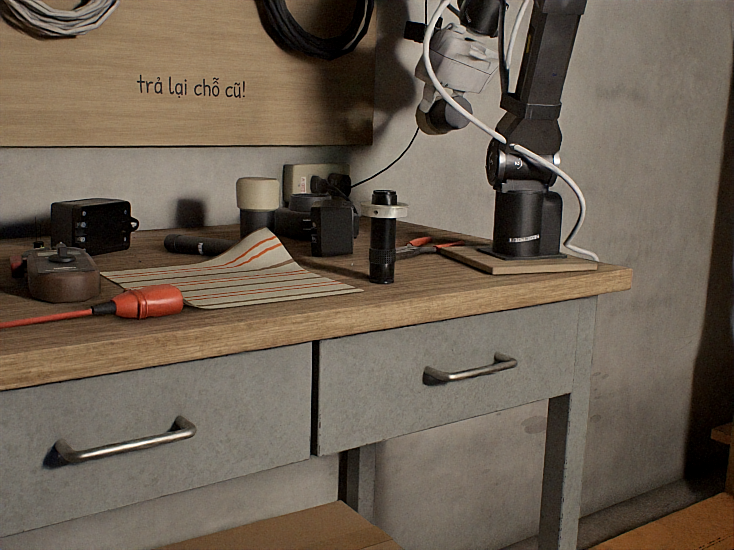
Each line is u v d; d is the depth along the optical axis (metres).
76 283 0.842
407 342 0.944
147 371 0.767
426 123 1.313
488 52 1.314
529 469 1.983
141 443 0.734
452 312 0.946
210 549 1.254
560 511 1.177
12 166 1.200
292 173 1.429
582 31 1.830
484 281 1.010
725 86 2.171
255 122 1.391
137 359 0.736
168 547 1.256
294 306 0.858
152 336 0.741
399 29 1.549
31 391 0.709
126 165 1.296
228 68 1.347
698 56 2.084
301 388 0.870
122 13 1.235
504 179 1.097
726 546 1.889
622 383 2.136
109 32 1.229
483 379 1.026
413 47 1.575
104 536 1.383
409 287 0.964
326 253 1.131
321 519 1.355
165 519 1.443
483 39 1.671
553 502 1.186
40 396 0.714
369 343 0.912
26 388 0.706
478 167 1.722
